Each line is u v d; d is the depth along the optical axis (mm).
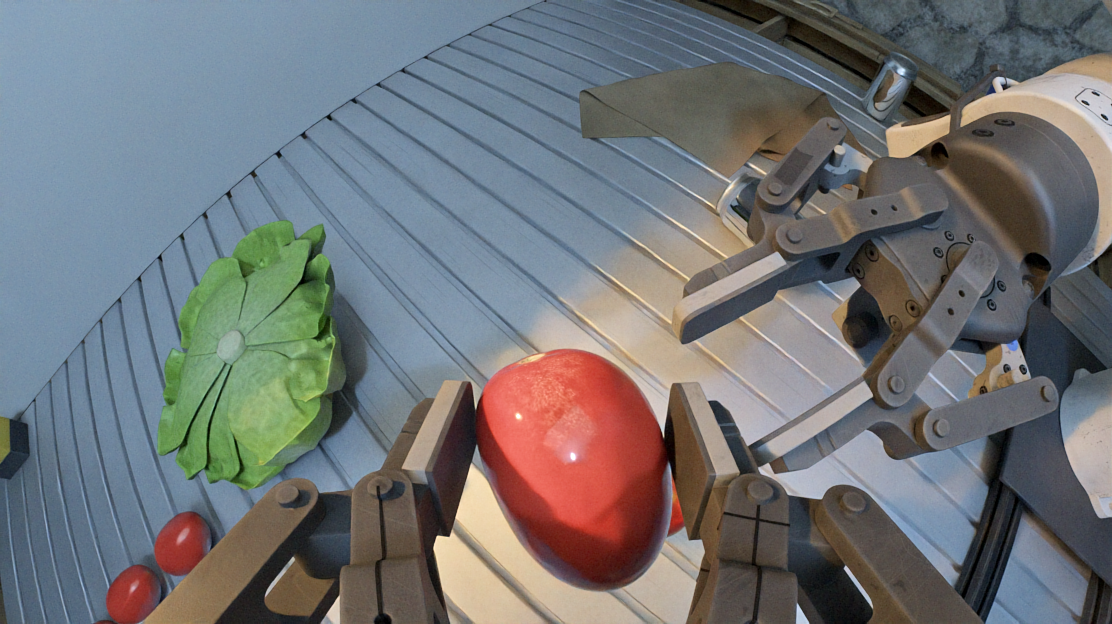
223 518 303
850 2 915
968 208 102
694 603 64
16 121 222
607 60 612
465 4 634
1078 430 231
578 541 88
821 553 58
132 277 450
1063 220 73
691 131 514
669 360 369
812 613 58
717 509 71
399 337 392
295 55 479
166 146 402
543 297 406
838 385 345
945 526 263
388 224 461
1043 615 194
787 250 113
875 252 110
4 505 276
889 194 107
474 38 675
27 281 304
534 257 428
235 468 268
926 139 153
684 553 289
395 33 580
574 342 382
